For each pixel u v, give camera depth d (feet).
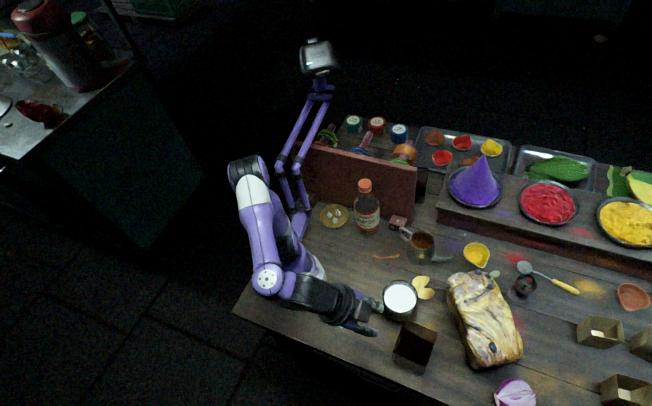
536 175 3.540
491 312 2.434
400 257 3.252
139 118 5.381
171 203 6.419
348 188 3.361
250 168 1.947
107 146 5.032
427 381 2.639
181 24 11.635
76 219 6.563
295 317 3.031
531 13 9.366
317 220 3.591
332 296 1.807
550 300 2.884
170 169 6.193
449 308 2.894
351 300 1.855
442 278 3.092
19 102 4.108
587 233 2.884
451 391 2.585
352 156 2.986
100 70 4.731
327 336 2.910
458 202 3.181
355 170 3.104
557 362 2.620
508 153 3.735
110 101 4.903
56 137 4.348
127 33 4.845
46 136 4.248
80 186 4.828
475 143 3.947
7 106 4.667
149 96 5.440
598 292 2.880
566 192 3.051
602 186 3.461
